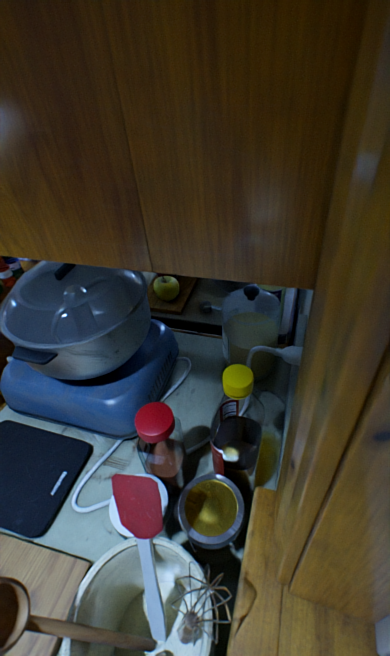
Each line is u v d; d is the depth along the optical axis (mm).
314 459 164
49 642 444
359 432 130
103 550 532
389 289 94
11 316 629
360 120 104
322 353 159
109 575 391
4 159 251
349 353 114
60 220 273
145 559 389
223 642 445
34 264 2140
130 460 639
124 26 177
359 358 113
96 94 203
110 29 180
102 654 398
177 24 170
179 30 172
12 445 660
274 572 324
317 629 293
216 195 222
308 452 176
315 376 171
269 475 600
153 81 190
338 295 135
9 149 244
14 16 189
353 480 153
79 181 245
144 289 621
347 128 124
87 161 233
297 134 186
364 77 104
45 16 185
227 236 240
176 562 399
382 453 134
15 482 605
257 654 285
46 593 481
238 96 183
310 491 184
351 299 110
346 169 120
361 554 204
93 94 203
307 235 222
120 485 356
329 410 137
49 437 668
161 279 1035
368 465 142
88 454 654
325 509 181
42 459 634
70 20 183
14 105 222
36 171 250
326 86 169
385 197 84
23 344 534
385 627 269
